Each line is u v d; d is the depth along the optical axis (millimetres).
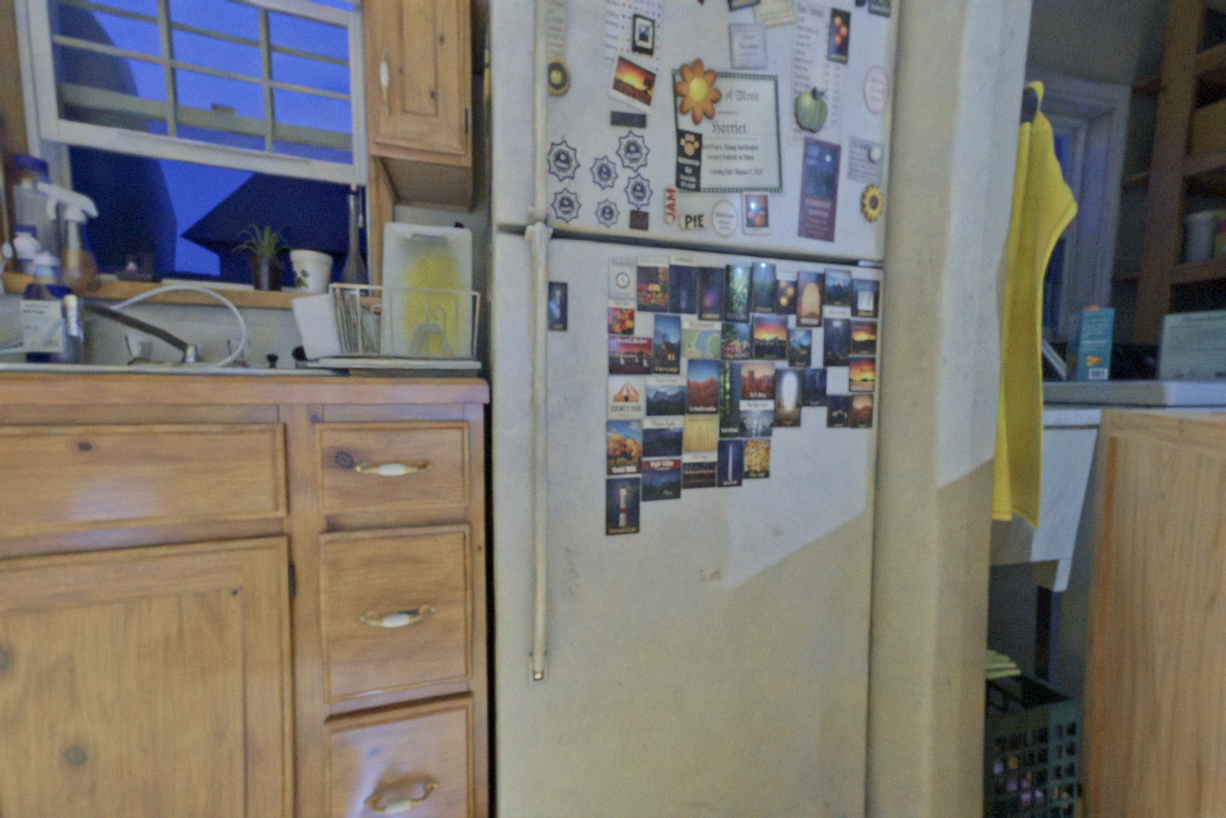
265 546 755
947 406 819
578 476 760
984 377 838
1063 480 1064
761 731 889
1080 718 1182
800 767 919
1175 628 643
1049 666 1140
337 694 794
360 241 1439
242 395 727
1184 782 621
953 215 801
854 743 954
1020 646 1296
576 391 751
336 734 797
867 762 981
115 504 697
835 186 862
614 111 733
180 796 749
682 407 801
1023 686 1180
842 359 887
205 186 1326
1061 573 1117
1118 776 781
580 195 735
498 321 712
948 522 835
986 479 854
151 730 733
